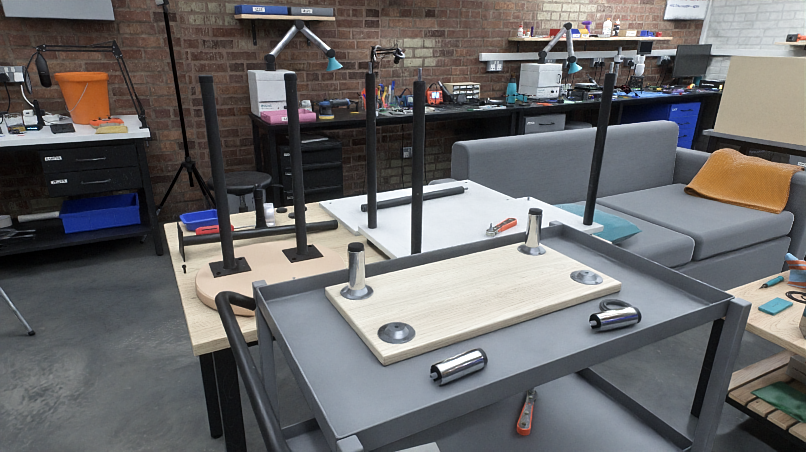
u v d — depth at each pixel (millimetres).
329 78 3868
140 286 2703
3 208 3188
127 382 1965
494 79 4571
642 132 2810
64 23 3037
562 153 2571
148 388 1932
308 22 3661
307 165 3309
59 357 2116
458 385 690
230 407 1033
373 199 1312
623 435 1044
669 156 2962
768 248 2453
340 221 1500
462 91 4277
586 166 2672
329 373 713
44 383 1962
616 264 1062
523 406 1098
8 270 2879
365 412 640
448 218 1421
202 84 996
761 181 2574
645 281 989
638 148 2824
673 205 2572
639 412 1090
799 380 1754
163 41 3293
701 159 2873
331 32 3766
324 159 3356
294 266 1157
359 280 878
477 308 850
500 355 756
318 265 1162
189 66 3404
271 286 897
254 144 3582
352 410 643
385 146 4276
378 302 866
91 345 2196
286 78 1067
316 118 3368
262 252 1230
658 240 2130
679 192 2786
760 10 5140
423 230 1332
